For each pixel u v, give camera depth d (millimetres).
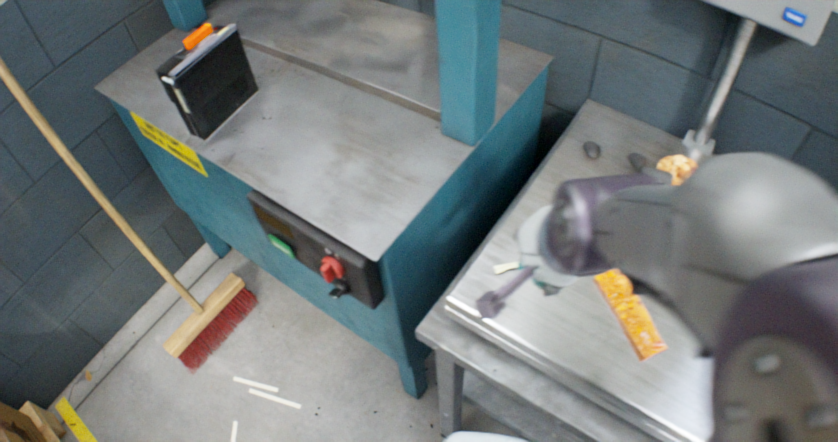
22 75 1028
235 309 1629
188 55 869
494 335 714
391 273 843
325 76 1055
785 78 733
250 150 942
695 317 169
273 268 1316
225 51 917
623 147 864
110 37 1185
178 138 989
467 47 725
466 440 490
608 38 926
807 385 94
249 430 1436
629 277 263
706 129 848
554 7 953
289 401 1482
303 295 1318
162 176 1419
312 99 1013
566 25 967
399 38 1115
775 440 105
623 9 860
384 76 1035
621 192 266
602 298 698
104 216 1430
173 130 1006
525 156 1183
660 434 609
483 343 762
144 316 1699
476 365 743
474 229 1108
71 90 1162
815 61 672
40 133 1139
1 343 1266
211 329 1553
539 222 439
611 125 898
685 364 625
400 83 1016
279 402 1483
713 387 139
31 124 1106
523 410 1116
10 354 1307
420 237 874
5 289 1221
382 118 957
